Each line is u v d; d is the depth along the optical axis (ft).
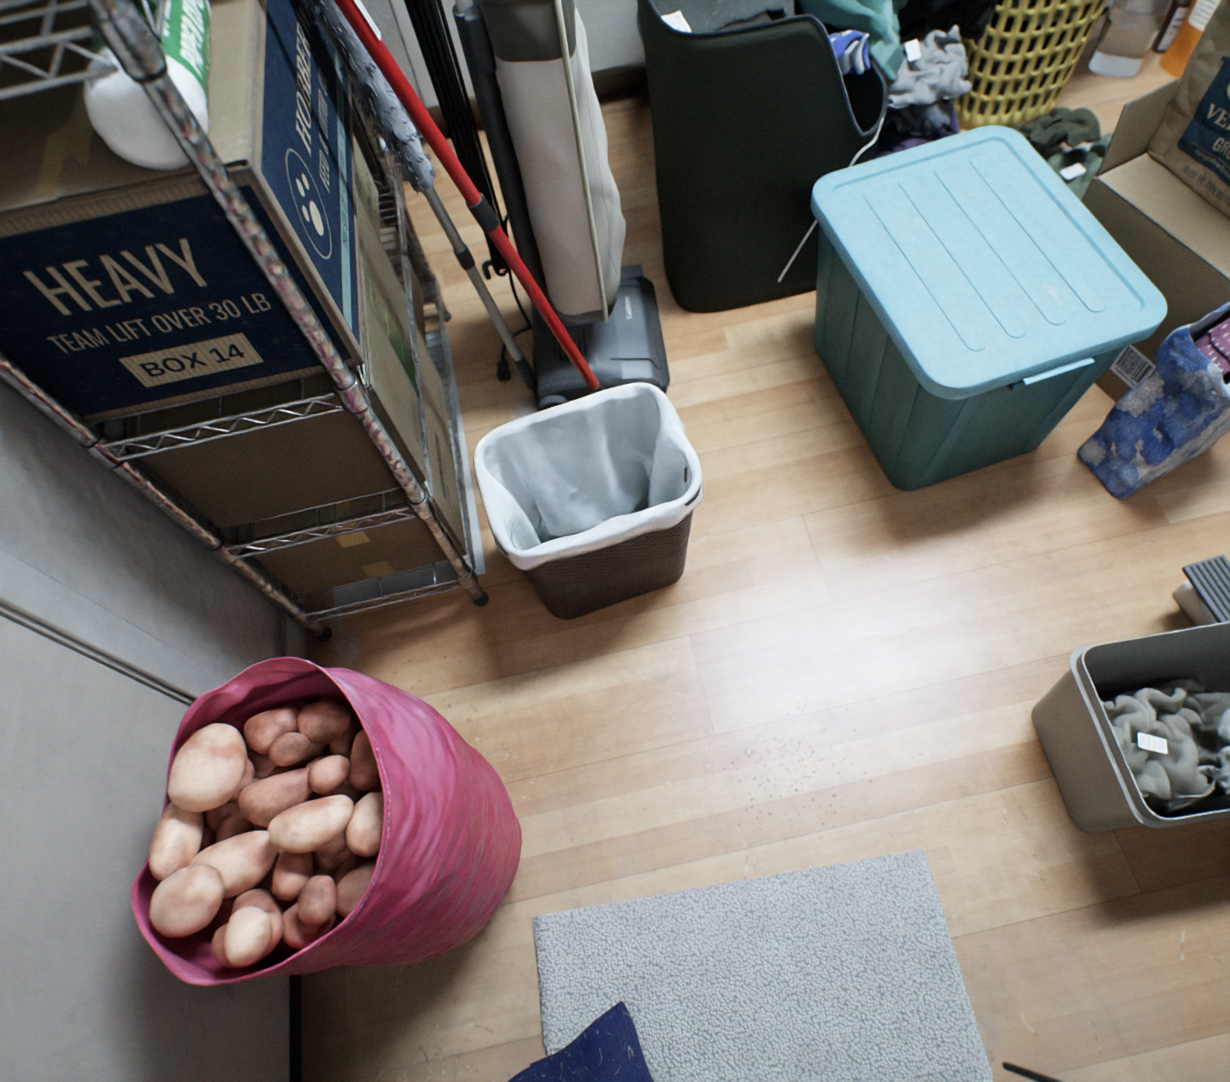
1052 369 4.116
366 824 2.694
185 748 2.782
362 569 4.742
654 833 4.436
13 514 2.923
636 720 4.735
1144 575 4.836
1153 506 5.036
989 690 4.613
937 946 4.041
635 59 6.918
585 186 4.297
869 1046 3.877
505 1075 3.983
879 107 5.082
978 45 6.187
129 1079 2.890
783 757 4.555
